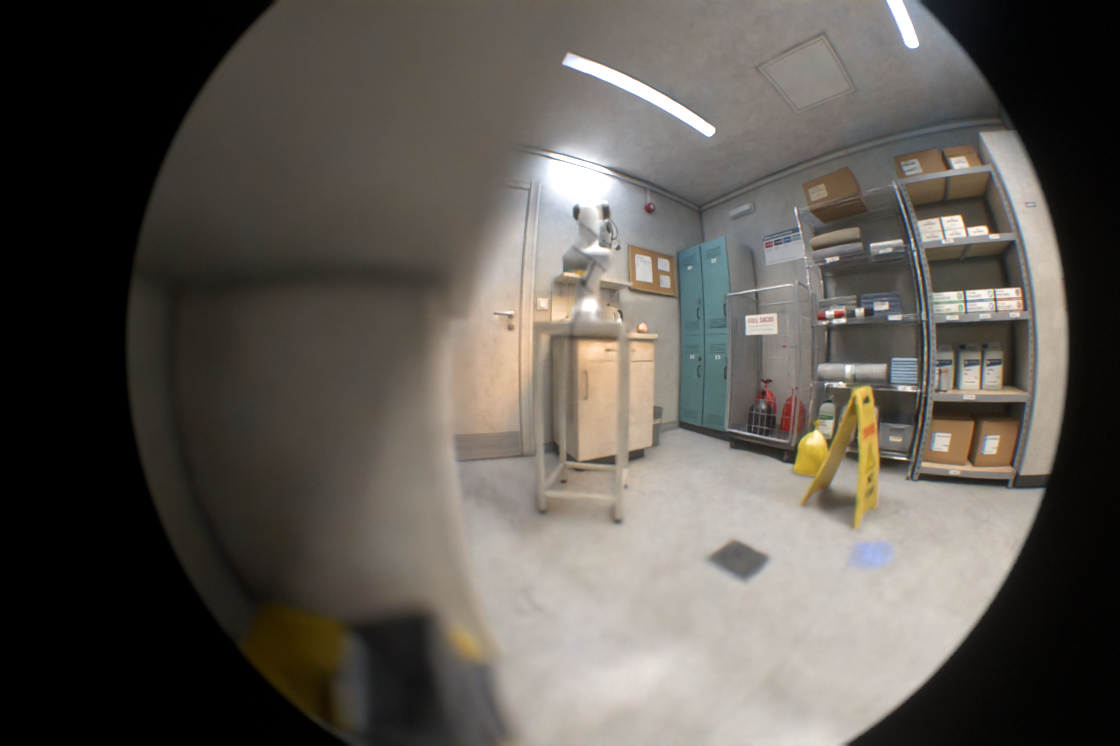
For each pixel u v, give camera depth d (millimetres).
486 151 108
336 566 185
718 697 188
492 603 538
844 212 1315
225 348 123
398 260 246
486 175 129
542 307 1961
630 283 2092
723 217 2604
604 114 1562
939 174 436
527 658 351
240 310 142
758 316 1724
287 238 124
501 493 1284
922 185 627
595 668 335
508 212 177
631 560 801
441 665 103
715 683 235
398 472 268
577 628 479
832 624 264
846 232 1219
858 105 766
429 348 300
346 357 243
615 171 2316
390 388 272
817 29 384
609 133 1784
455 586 281
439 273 313
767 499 1096
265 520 127
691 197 2724
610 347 1701
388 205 137
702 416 2338
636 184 2428
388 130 73
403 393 280
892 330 1185
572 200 2095
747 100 1198
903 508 558
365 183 105
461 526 440
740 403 2151
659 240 2544
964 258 537
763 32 592
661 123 1621
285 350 192
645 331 1885
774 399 1935
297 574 132
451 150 101
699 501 1201
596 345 1654
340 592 172
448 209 161
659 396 2497
